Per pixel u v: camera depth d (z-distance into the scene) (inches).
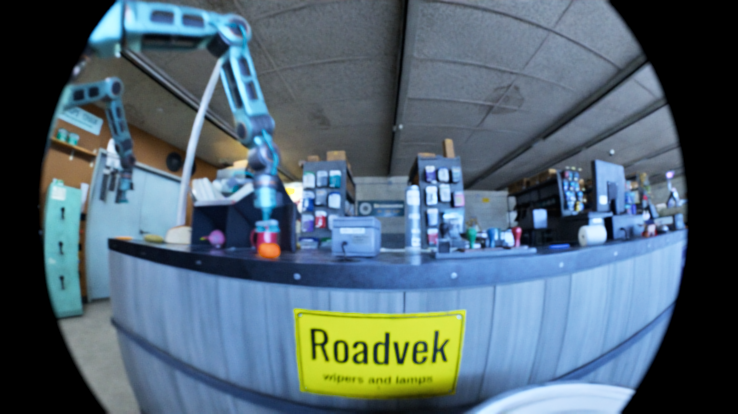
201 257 17.16
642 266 12.25
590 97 52.68
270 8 38.18
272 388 14.92
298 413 13.81
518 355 13.54
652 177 103.00
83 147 42.25
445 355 14.26
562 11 25.32
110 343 29.88
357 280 15.79
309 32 49.24
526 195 160.58
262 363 15.34
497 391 13.16
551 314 13.71
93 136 47.19
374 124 108.43
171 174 109.86
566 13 25.10
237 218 28.84
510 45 45.73
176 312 16.66
